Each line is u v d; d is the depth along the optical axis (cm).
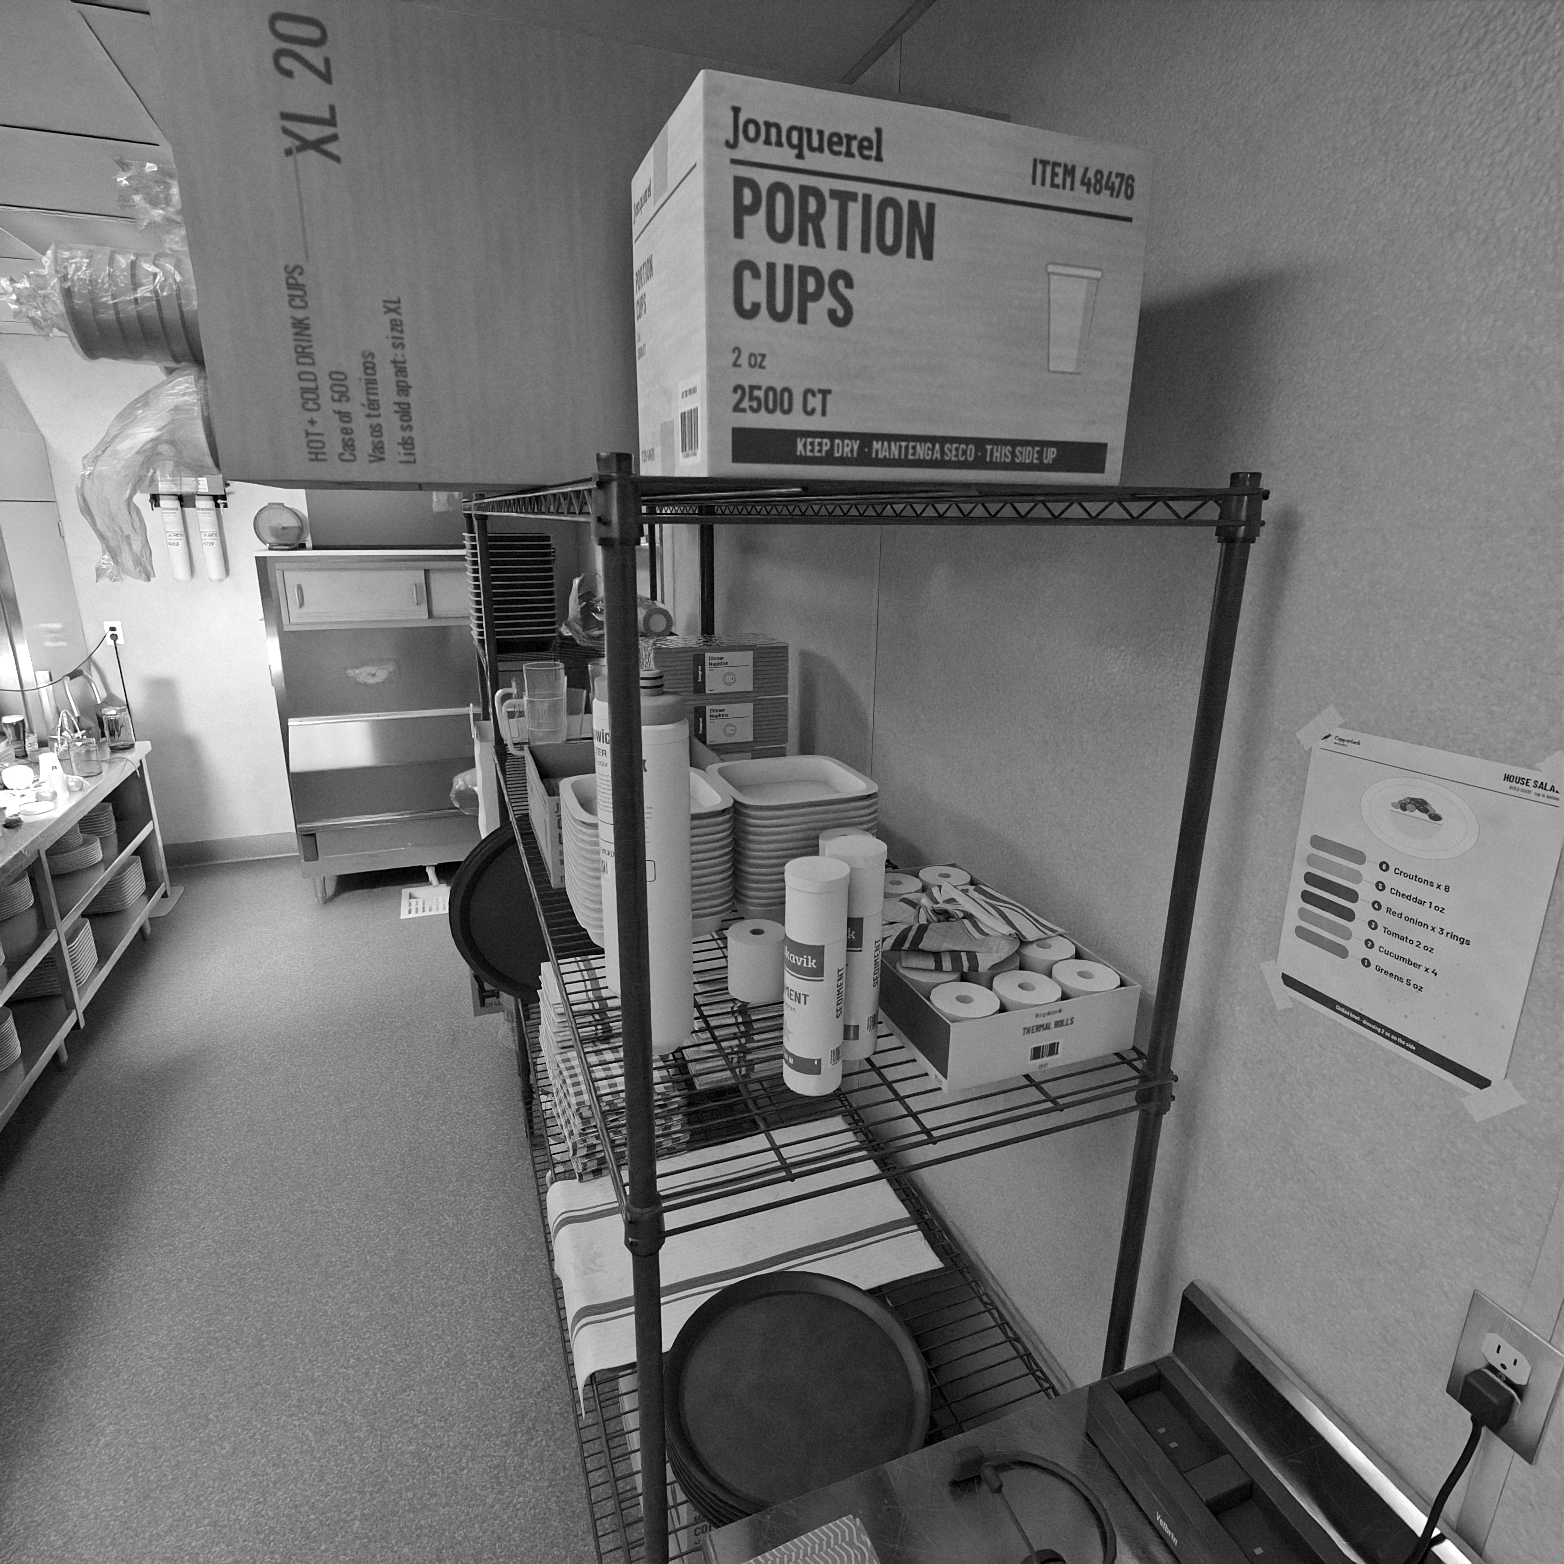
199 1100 291.3
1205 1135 103.8
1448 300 71.6
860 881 95.0
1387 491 77.5
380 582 402.5
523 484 89.6
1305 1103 90.8
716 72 61.7
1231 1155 100.4
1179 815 103.1
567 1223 154.7
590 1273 145.0
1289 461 86.0
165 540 440.0
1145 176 74.6
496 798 250.2
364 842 416.2
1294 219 83.3
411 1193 252.4
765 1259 148.3
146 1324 211.2
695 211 64.9
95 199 224.4
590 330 87.8
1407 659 77.2
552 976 193.9
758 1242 151.7
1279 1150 94.3
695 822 123.6
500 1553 165.5
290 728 401.6
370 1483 177.2
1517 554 68.7
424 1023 336.0
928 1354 176.9
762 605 227.5
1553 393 65.6
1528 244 66.2
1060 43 109.8
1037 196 71.8
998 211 71.0
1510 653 69.8
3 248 267.8
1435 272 72.3
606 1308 138.8
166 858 476.7
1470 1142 75.9
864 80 155.4
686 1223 155.6
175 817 473.8
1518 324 67.3
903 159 67.4
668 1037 100.1
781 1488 107.8
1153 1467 87.1
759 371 67.9
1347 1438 86.0
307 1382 197.6
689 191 65.7
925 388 72.7
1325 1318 90.9
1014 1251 144.2
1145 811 108.1
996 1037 96.4
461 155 80.4
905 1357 124.4
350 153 77.6
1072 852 121.6
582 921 126.6
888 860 161.2
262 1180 256.8
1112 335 77.4
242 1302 217.3
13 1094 256.8
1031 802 129.2
